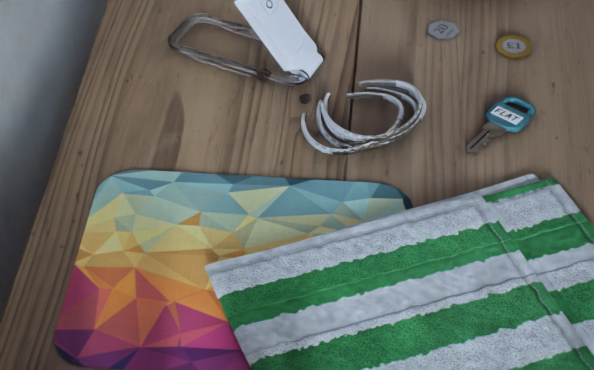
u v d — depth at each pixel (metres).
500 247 0.618
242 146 0.681
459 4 0.771
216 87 0.716
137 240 0.630
